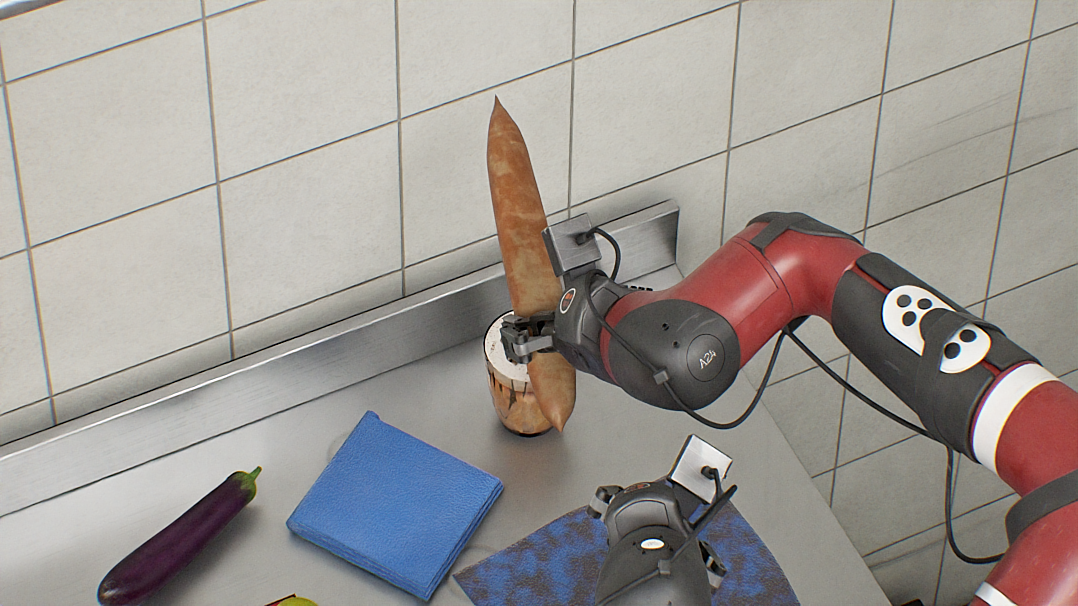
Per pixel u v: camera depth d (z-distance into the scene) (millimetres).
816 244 2478
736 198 3269
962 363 2348
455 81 2943
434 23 2877
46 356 2924
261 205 2928
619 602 2275
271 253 2979
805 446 3645
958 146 3397
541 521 3000
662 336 2455
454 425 3081
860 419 3663
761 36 3114
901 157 3360
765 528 2999
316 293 3049
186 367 3029
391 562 2937
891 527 3858
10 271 2827
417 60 2899
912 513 3860
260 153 2881
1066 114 3454
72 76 2705
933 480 3832
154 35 2720
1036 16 3309
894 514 3841
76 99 2725
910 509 3851
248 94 2823
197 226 2905
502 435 3073
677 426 3085
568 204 3143
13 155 2734
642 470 3046
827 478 3713
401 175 2994
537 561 2965
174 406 3006
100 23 2680
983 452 2334
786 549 2982
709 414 3097
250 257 2969
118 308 2928
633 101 3086
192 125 2815
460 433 3074
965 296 3597
